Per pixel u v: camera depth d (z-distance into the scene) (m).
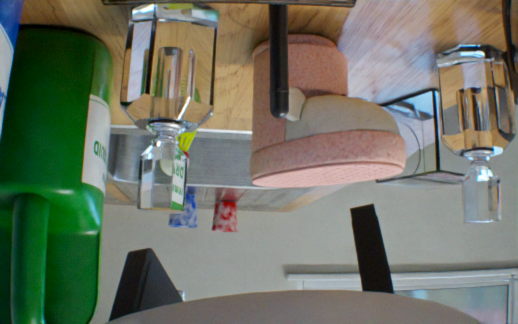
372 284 0.067
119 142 1.005
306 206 1.593
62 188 0.307
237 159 1.061
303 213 1.588
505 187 1.693
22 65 0.310
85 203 0.328
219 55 0.378
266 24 0.324
